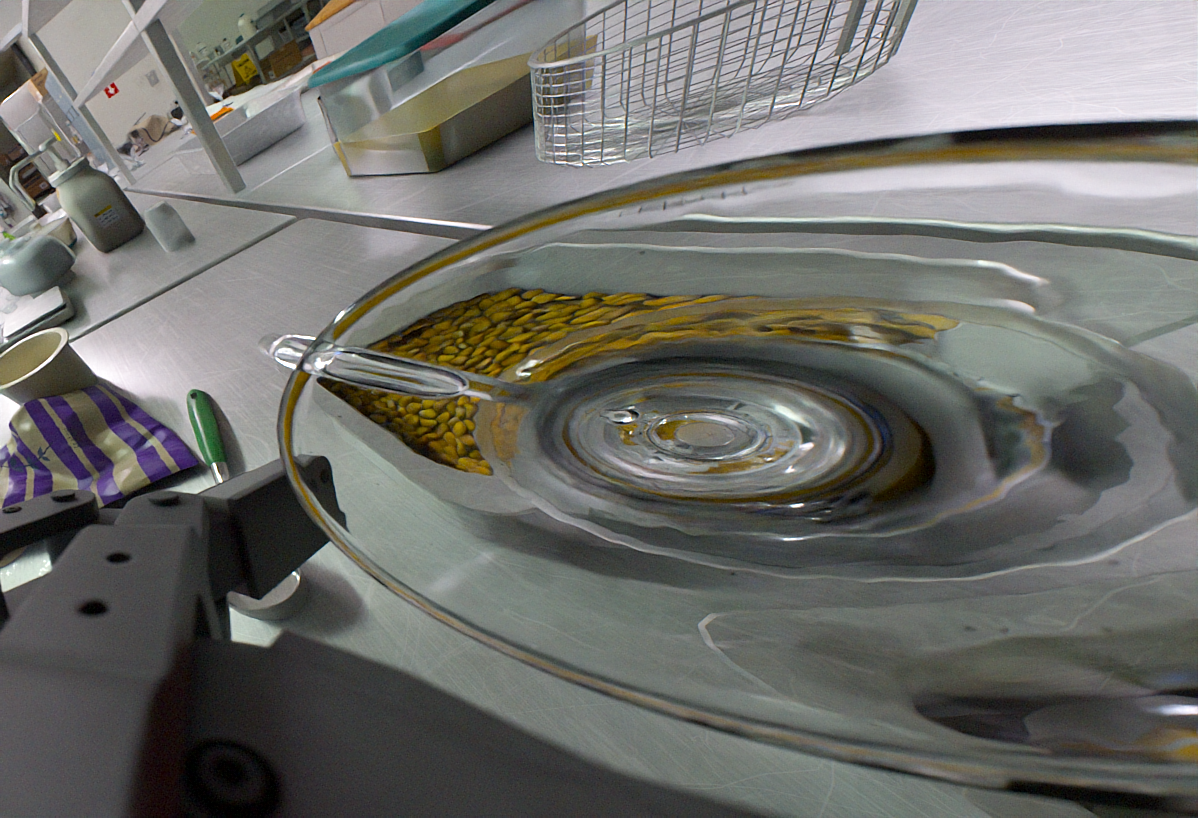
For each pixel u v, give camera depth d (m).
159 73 3.374
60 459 0.477
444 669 0.203
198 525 0.055
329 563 0.266
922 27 0.313
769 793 0.139
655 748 0.157
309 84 0.577
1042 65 0.252
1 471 0.519
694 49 0.378
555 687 0.180
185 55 3.298
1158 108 0.210
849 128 0.288
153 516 0.061
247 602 0.270
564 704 0.176
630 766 0.157
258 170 0.956
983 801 0.083
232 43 7.682
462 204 0.458
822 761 0.139
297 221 0.676
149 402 0.509
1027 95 0.245
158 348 0.596
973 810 0.084
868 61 0.290
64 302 0.888
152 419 0.470
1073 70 0.241
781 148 0.304
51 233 1.419
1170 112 0.207
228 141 1.030
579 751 0.165
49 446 0.484
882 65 0.296
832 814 0.132
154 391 0.520
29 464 0.520
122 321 0.741
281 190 0.786
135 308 0.777
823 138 0.292
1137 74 0.224
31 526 0.067
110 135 3.664
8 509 0.075
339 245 0.534
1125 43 0.237
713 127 0.351
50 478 0.489
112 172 2.537
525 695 0.183
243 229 0.748
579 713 0.172
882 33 0.308
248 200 0.846
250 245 0.698
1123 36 0.240
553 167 0.422
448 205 0.471
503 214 0.412
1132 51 0.233
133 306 0.774
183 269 0.764
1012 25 0.279
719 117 0.355
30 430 0.500
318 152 0.827
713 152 0.333
